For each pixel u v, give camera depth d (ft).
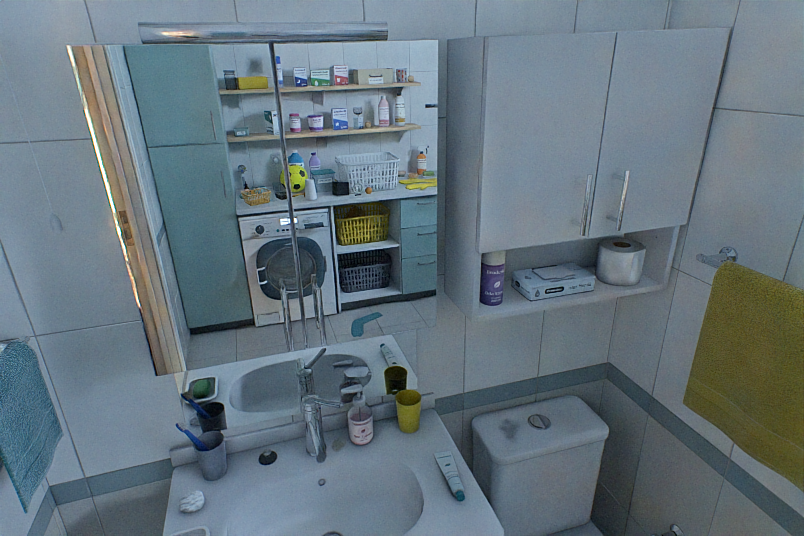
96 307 3.648
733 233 3.803
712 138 3.864
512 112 3.305
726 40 3.568
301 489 4.217
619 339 5.187
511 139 3.375
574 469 4.924
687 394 4.047
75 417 3.912
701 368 3.878
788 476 3.386
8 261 3.384
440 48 3.662
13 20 2.930
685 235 4.223
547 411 5.103
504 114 3.294
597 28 3.954
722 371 3.722
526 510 4.956
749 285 3.421
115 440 4.081
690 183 3.956
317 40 2.843
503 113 3.289
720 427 3.821
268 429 4.425
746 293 3.438
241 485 4.074
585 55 3.304
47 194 3.297
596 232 3.874
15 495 3.573
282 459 4.317
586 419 4.982
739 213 3.736
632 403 5.142
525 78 3.243
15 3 2.906
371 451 4.370
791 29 3.250
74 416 3.907
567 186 3.642
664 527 4.973
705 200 3.992
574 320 5.034
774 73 3.378
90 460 4.083
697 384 3.937
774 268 3.548
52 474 4.035
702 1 3.804
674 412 4.617
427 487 3.997
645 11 4.020
